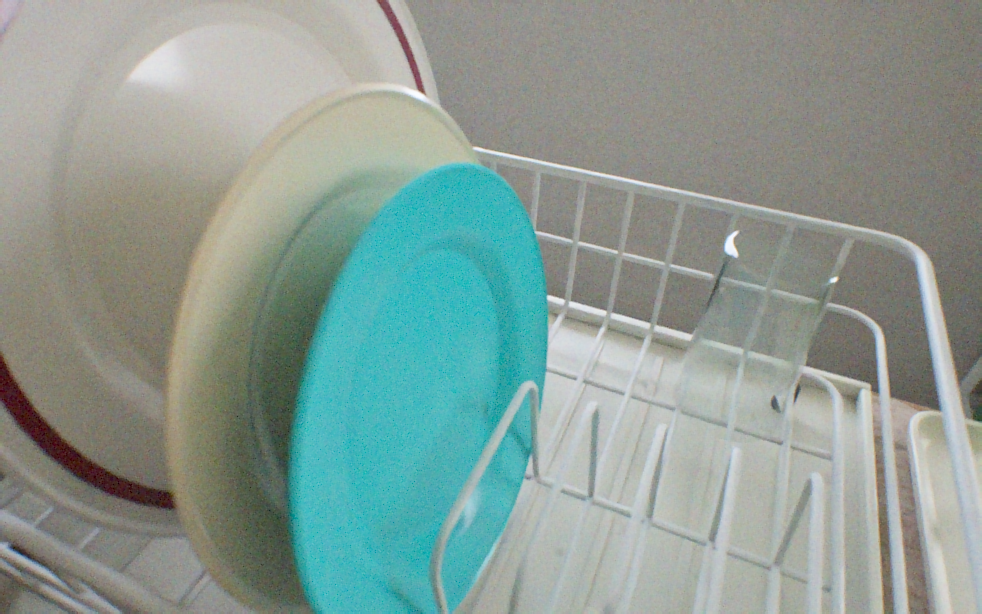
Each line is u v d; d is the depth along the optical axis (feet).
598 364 1.360
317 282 0.694
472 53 4.636
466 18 4.495
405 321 0.699
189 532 0.524
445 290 0.774
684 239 4.841
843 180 4.108
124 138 0.653
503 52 4.534
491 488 0.918
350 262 0.536
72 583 0.686
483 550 0.892
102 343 0.657
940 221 4.017
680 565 0.994
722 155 4.334
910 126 3.769
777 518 0.987
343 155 0.653
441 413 0.802
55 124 0.556
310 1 0.825
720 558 0.670
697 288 5.057
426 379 0.757
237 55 0.769
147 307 0.709
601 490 1.107
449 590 0.807
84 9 0.558
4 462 0.543
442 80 4.872
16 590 0.945
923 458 1.170
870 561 0.972
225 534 0.565
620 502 1.089
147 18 0.640
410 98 0.736
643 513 1.072
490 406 0.944
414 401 0.737
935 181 3.891
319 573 0.552
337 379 0.552
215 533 0.553
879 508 1.105
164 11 0.659
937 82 3.584
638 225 4.932
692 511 1.072
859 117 3.851
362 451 0.652
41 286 0.563
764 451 1.183
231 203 0.517
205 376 0.524
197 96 0.726
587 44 4.257
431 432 0.784
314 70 0.896
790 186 4.271
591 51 4.274
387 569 0.684
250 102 0.799
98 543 1.008
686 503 1.090
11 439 0.551
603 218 5.024
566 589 0.965
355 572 0.615
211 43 0.732
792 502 1.096
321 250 0.694
